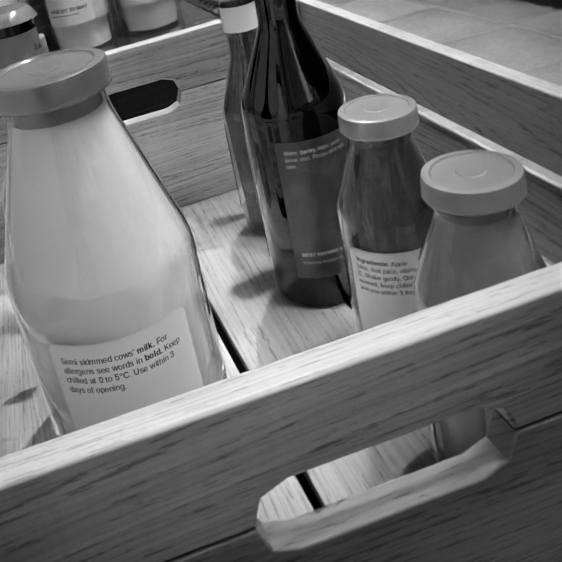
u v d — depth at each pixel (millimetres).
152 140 684
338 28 609
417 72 505
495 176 313
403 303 416
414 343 239
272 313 531
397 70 532
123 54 654
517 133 417
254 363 488
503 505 270
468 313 244
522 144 416
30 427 480
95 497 230
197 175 705
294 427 238
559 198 398
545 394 258
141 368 301
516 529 276
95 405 307
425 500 262
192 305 313
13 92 279
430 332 240
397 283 411
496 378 251
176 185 703
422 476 270
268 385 235
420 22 2068
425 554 269
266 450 239
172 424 229
